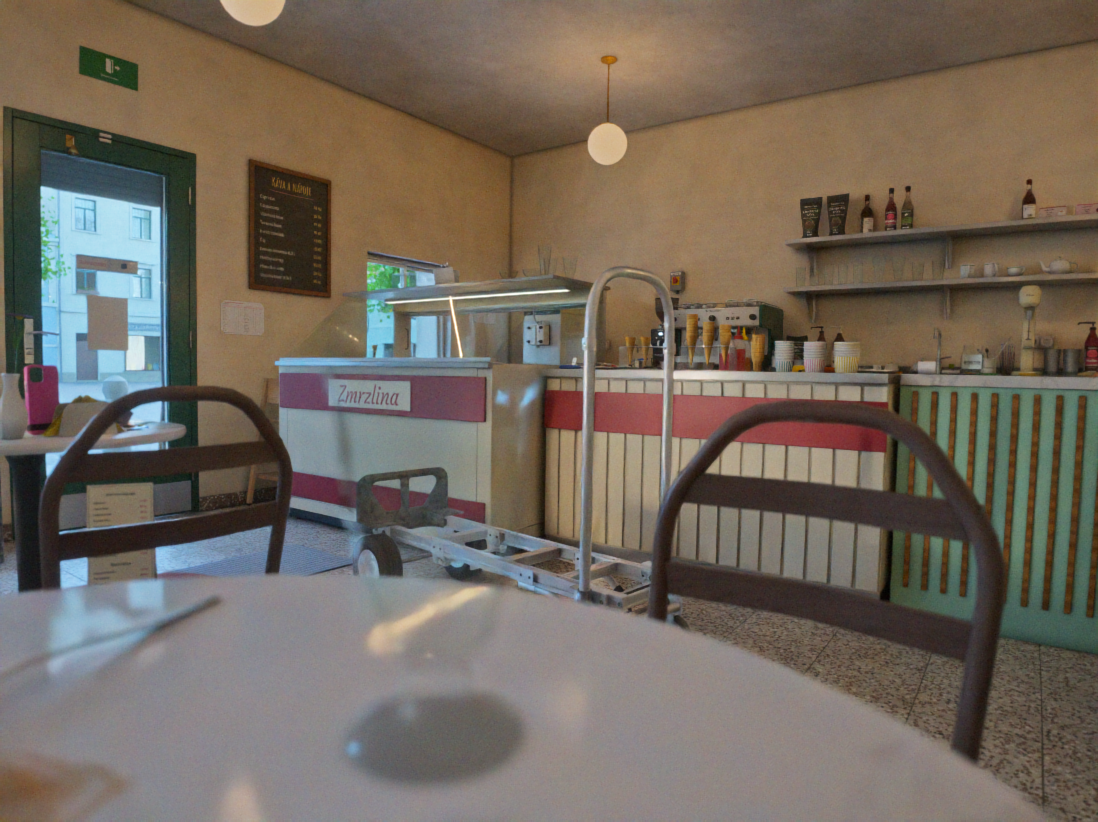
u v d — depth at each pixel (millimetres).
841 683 1948
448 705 303
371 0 3649
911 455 2436
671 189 5466
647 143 5571
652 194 5565
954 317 4346
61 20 3380
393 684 322
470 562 2309
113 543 991
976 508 663
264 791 236
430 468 2925
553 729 284
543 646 371
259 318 4395
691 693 318
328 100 4730
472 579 2900
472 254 6020
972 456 2323
